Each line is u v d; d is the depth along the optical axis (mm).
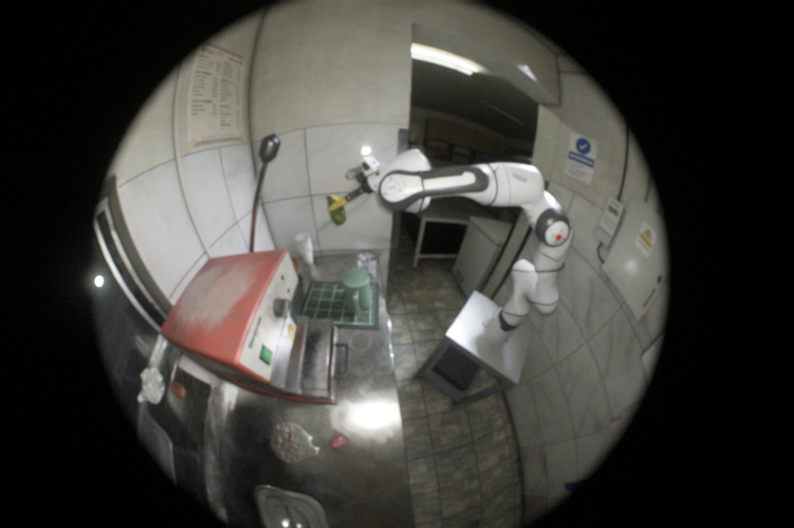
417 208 411
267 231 690
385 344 491
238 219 461
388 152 545
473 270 1643
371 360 449
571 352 447
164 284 158
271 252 265
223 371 163
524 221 874
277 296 234
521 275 486
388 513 102
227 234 409
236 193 420
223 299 175
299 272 727
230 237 427
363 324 540
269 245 718
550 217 217
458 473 512
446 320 1596
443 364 1019
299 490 131
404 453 247
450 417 893
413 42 218
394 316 1631
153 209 98
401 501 133
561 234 211
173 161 109
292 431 258
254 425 245
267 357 175
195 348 110
